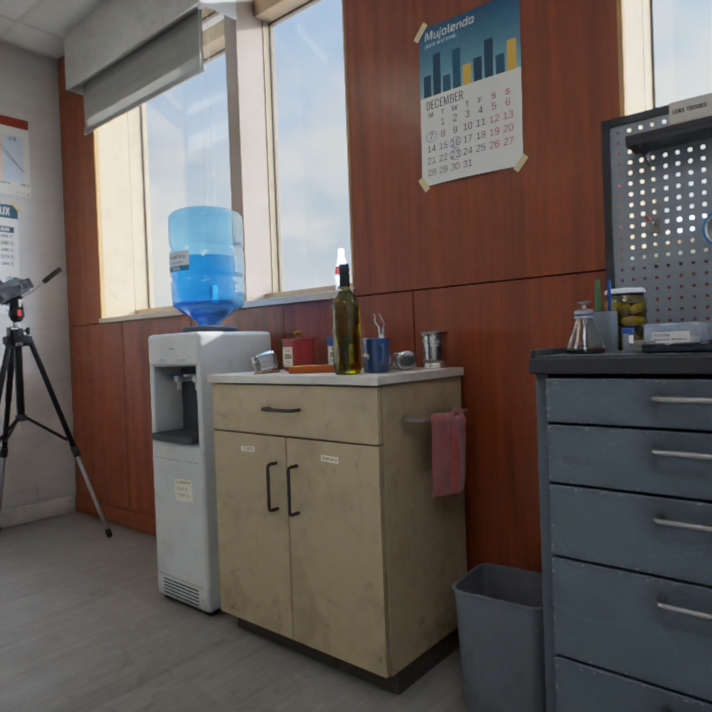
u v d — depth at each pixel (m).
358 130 2.020
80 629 1.950
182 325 2.716
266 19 2.645
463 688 1.539
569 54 1.558
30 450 3.273
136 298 3.338
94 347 3.254
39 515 3.289
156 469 2.154
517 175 1.662
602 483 1.036
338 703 1.494
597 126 1.519
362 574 1.504
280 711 1.470
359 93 2.011
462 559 1.752
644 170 1.402
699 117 1.267
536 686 1.335
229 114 2.590
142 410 2.960
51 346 3.369
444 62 1.794
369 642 1.497
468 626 1.420
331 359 1.876
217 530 2.013
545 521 1.126
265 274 2.642
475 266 1.755
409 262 1.904
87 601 2.170
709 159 1.316
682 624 0.963
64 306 3.429
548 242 1.612
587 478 1.053
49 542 2.876
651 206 1.395
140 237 3.364
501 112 1.683
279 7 2.556
